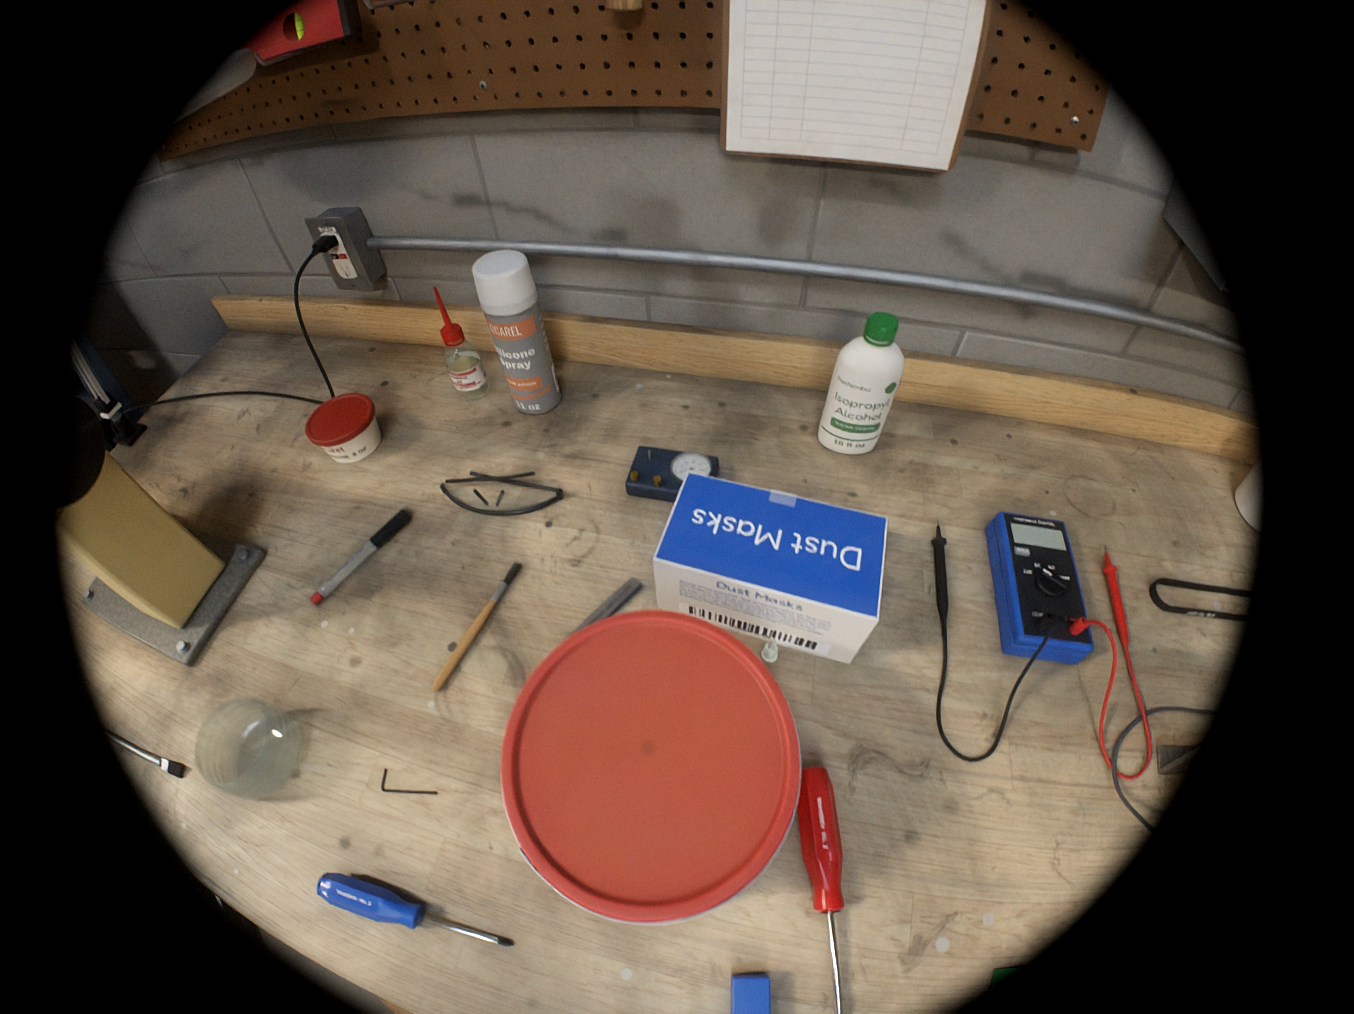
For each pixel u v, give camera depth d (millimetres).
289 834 399
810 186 544
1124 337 566
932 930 341
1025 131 425
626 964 343
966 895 353
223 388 801
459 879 381
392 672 493
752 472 631
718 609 480
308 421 654
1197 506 563
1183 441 615
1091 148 414
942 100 421
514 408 725
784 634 475
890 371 541
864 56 412
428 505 623
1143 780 385
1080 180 459
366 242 707
